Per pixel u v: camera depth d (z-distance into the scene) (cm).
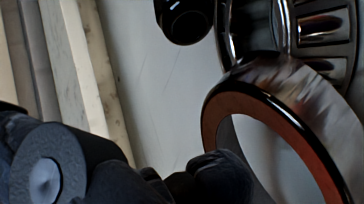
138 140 50.6
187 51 37.5
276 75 20.7
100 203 8.1
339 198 19.4
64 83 53.7
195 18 28.5
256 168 31.3
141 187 8.4
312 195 26.6
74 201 8.2
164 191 11.5
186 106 39.1
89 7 56.2
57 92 57.8
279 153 28.8
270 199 27.9
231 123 27.2
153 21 42.5
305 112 19.5
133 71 48.9
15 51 59.6
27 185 8.7
